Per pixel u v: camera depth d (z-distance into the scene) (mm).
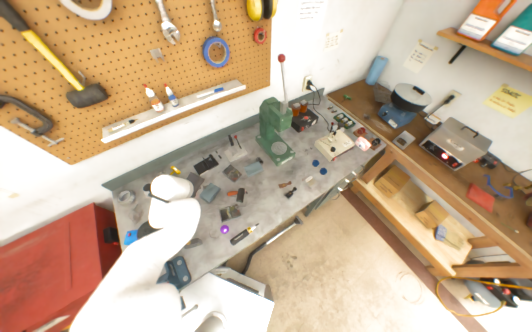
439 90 1192
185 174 945
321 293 1371
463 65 1020
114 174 832
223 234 776
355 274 1451
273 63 912
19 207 657
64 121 543
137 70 570
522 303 1305
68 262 648
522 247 751
